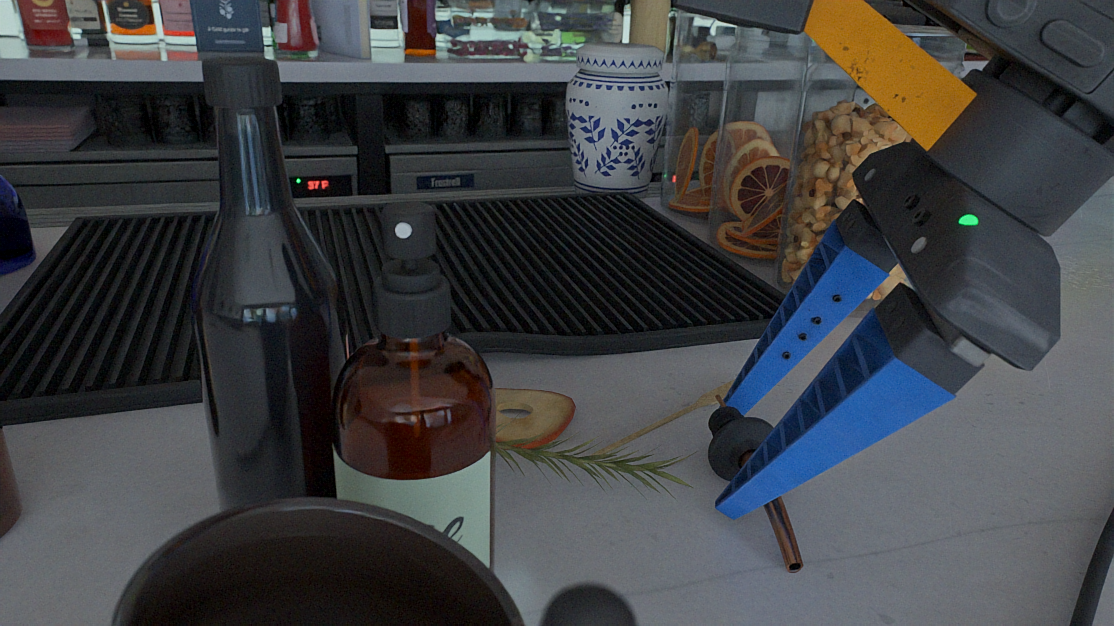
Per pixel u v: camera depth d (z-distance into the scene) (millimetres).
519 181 1957
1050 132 242
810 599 275
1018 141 245
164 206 713
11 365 391
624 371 427
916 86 257
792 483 282
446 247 577
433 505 228
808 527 311
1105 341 487
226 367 240
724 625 263
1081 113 240
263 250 234
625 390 408
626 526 307
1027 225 255
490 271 534
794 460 274
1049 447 373
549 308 476
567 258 578
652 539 301
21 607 261
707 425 379
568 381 415
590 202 713
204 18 1749
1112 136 243
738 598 274
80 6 1808
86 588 269
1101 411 406
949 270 222
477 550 245
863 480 342
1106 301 549
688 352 452
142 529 297
